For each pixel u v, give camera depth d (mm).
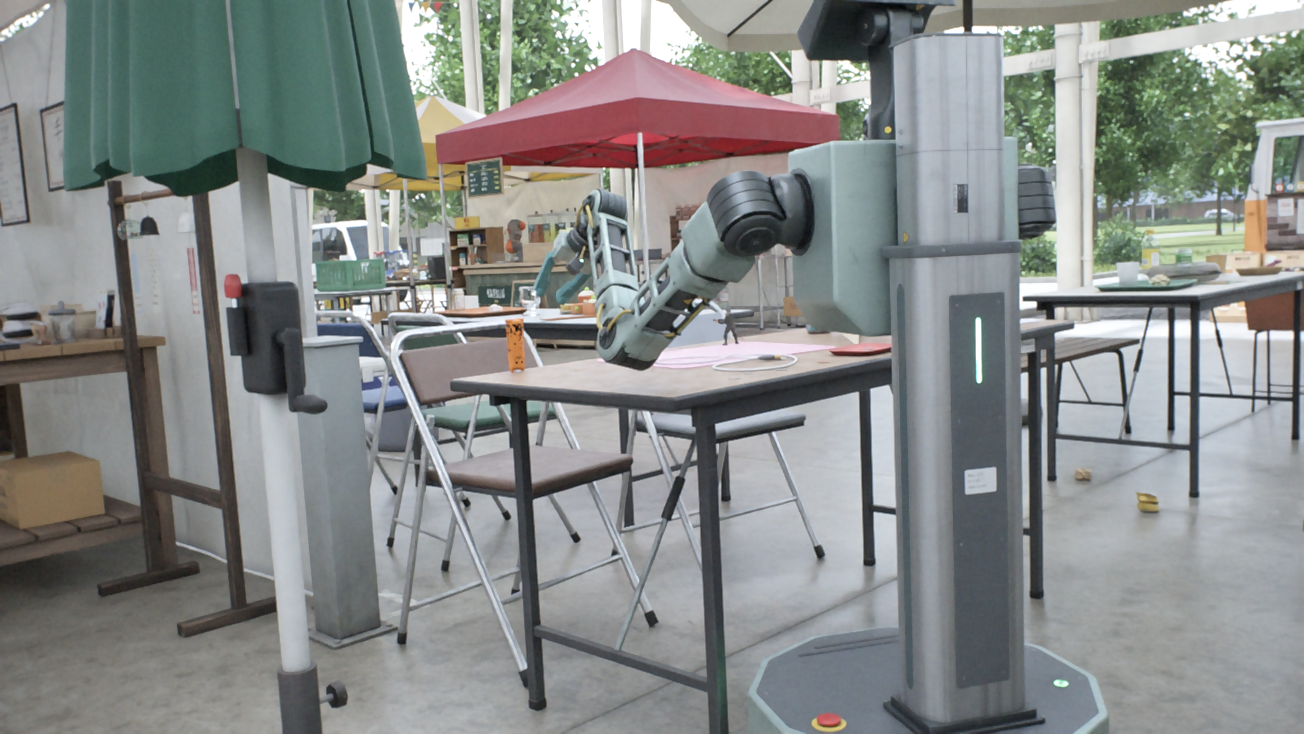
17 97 4466
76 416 4445
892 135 1572
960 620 1457
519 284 10683
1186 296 3556
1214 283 4071
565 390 1895
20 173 4300
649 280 1710
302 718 1519
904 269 1436
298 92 1301
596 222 1945
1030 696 1585
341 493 2693
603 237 1909
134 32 1240
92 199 4031
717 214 1553
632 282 1868
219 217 3322
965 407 1429
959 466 1435
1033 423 2734
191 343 3545
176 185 1612
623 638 2076
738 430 2982
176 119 1268
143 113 1243
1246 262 9887
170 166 1264
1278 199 9852
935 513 1440
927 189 1411
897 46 1437
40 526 3282
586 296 4214
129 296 3227
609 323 1781
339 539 2695
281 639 1518
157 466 3404
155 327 3732
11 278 4789
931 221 1414
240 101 1287
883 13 1557
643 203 9637
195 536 3692
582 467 2510
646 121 9606
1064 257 10707
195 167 1611
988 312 1424
